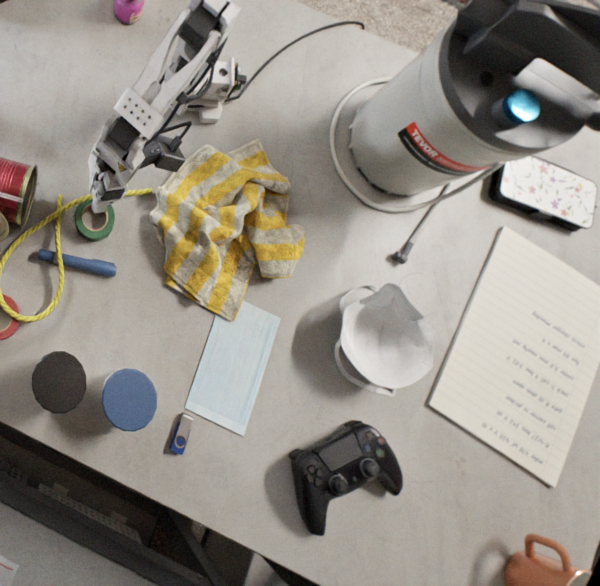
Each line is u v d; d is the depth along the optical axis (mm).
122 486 1249
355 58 758
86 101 749
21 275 704
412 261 703
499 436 656
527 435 656
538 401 663
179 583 800
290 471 656
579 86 522
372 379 625
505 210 715
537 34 476
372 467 605
